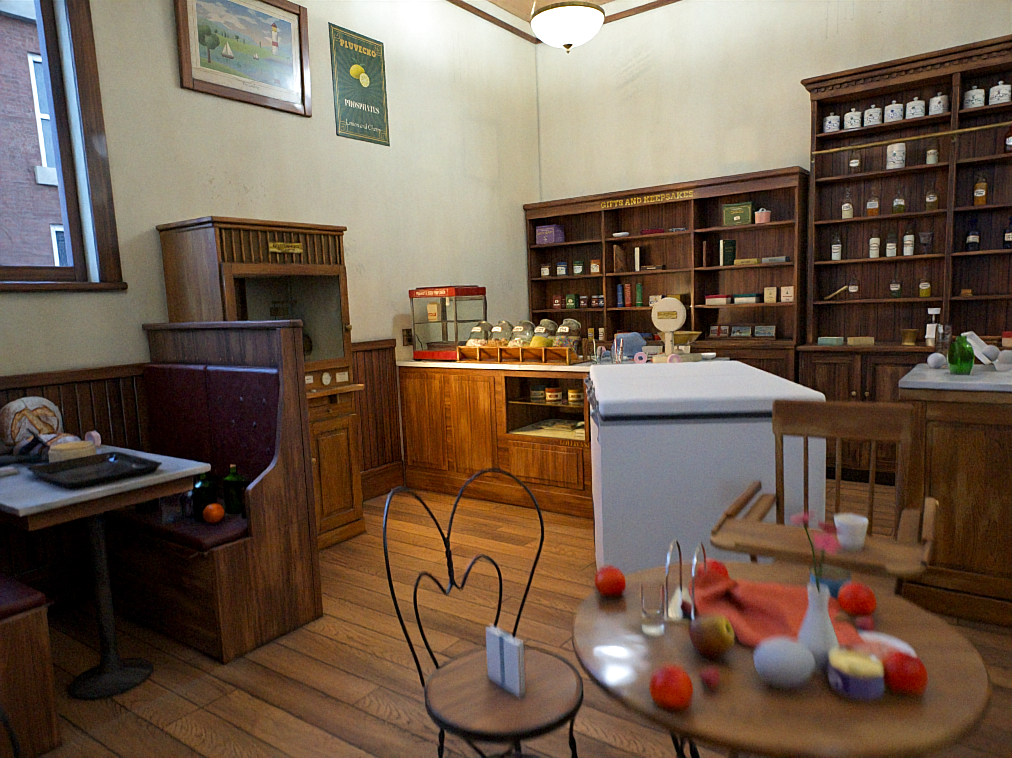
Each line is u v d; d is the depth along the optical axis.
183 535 2.615
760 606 1.165
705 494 2.328
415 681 2.413
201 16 3.587
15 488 2.289
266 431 2.856
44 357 3.094
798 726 0.889
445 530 3.980
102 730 2.220
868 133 4.652
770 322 5.181
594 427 2.926
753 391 2.369
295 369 2.781
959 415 2.633
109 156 3.280
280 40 3.966
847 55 4.710
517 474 4.333
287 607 2.797
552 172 6.135
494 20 5.553
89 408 3.247
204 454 3.152
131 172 3.362
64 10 3.118
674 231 5.348
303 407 2.819
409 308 4.934
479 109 5.483
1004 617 2.628
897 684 0.941
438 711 1.443
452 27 5.189
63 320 3.149
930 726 0.881
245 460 2.969
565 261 6.135
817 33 4.798
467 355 4.589
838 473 1.825
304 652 2.650
